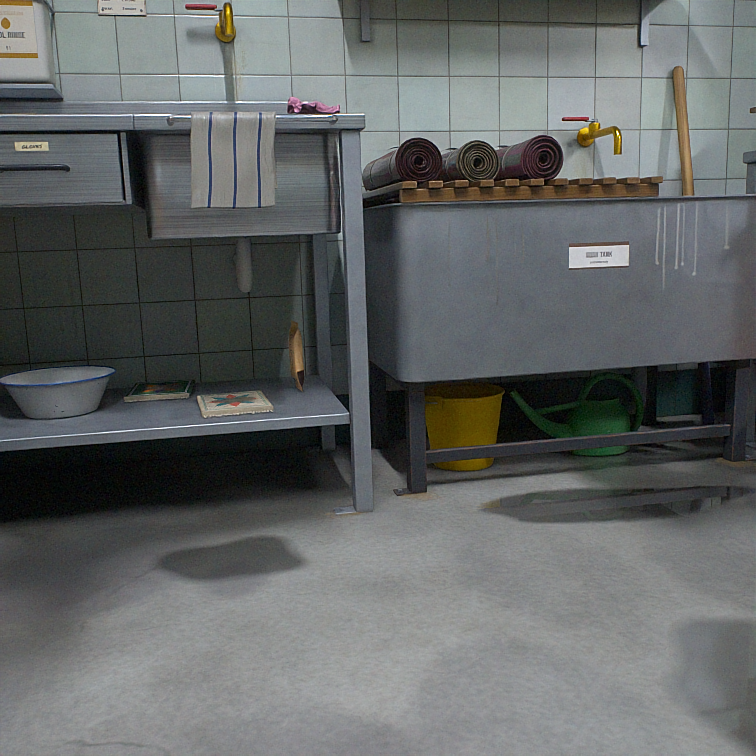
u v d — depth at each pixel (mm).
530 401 2499
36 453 2219
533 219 1804
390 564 1512
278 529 1713
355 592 1399
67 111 2077
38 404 1791
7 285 2130
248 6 2135
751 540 1570
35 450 2217
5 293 2132
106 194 1575
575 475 2018
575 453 2191
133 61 2100
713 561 1478
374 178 2049
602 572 1447
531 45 2309
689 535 1605
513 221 1795
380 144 2269
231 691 1105
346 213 1676
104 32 2074
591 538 1607
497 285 1813
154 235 1673
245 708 1064
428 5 2231
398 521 1737
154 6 2088
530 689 1087
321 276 2237
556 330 1861
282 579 1462
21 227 2113
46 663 1195
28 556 1609
